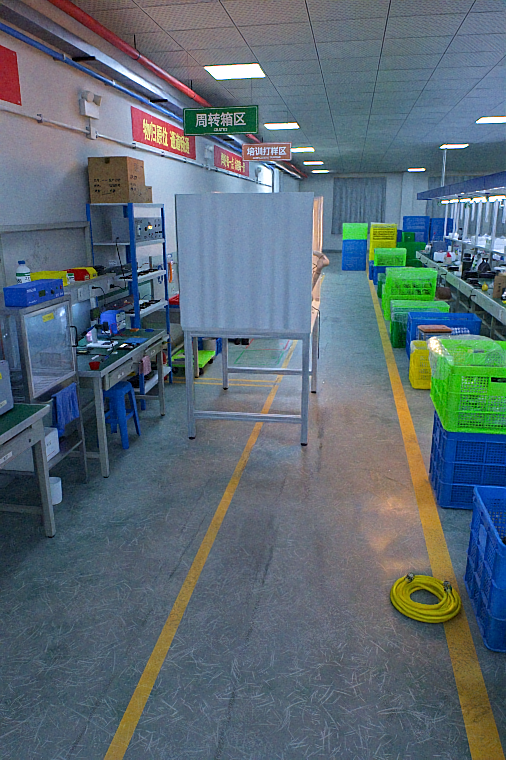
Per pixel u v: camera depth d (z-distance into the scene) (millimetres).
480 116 9120
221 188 9470
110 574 2787
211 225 3925
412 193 22404
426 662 2220
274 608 2538
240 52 5340
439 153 15182
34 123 3868
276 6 4132
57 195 4217
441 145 13253
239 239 3916
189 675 2172
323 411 5021
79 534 3137
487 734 1905
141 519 3287
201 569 2820
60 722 1970
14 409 2887
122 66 4862
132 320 5765
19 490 3641
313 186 23185
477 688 2092
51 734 1923
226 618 2478
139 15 4288
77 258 4571
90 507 3425
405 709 2010
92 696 2078
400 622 2441
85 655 2274
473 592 2540
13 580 2744
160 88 5831
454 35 4837
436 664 2209
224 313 4093
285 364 6559
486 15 4335
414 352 5601
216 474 3841
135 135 5656
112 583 2719
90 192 4627
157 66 5241
